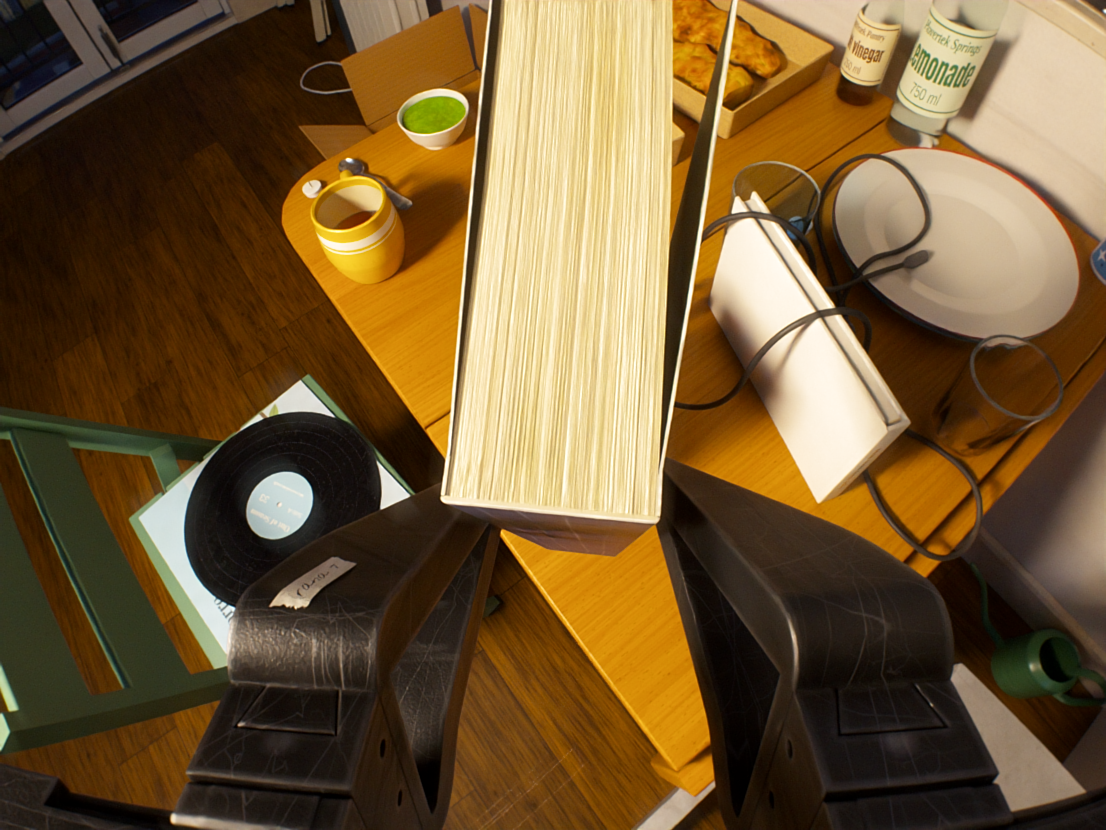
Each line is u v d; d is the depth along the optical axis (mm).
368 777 66
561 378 84
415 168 764
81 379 1591
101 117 2196
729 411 567
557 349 85
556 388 84
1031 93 627
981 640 1096
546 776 1069
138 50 2278
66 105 2217
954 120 731
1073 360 558
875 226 634
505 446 83
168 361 1588
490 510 85
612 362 84
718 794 98
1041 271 584
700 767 456
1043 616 1047
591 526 94
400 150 784
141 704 510
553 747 1091
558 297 87
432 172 757
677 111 772
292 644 71
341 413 930
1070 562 947
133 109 2190
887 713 63
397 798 76
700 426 563
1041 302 563
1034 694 979
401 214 727
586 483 80
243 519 855
